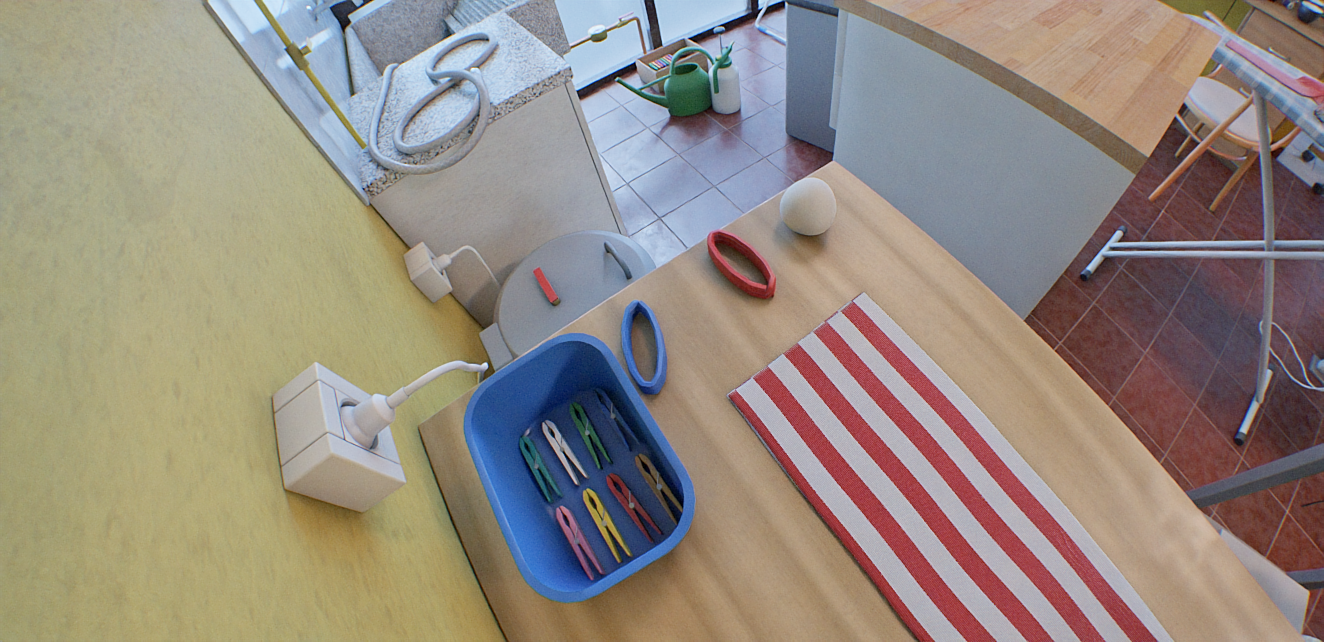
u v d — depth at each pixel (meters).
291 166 0.512
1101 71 0.619
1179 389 1.168
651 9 2.165
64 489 0.107
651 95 2.014
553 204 1.074
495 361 0.856
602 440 0.463
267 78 0.524
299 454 0.256
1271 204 0.812
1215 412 1.101
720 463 0.440
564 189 1.062
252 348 0.286
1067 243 0.730
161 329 0.202
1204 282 1.324
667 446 0.363
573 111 0.928
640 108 2.180
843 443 0.429
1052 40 0.673
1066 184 0.668
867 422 0.435
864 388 0.452
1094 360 1.279
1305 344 1.111
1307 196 1.414
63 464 0.111
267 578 0.191
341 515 0.288
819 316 0.500
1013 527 0.363
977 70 0.687
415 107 0.855
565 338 0.424
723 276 0.542
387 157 0.803
